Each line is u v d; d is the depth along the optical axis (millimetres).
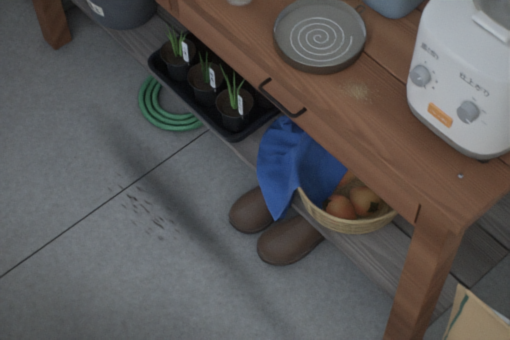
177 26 2288
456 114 1276
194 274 2134
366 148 1366
